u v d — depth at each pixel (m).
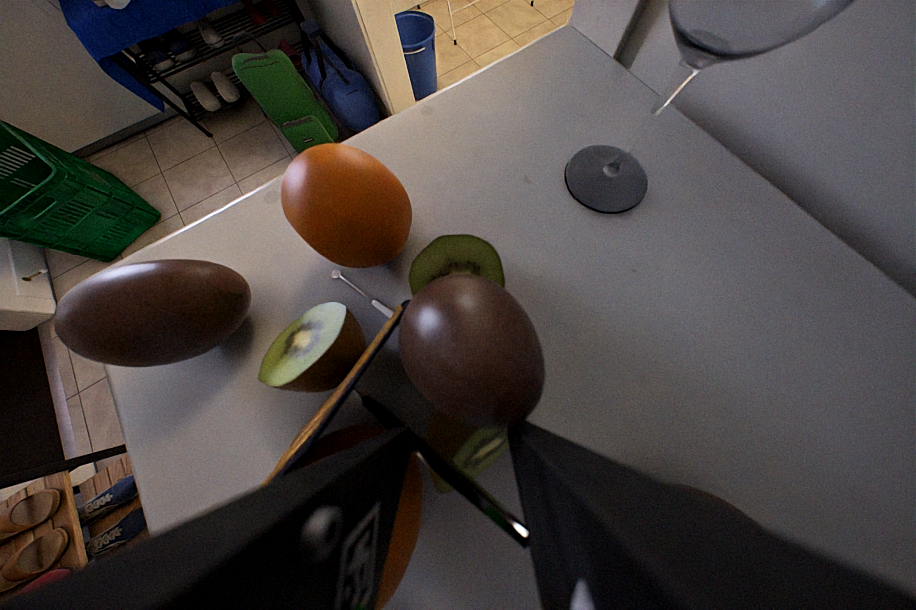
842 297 0.152
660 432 0.134
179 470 0.133
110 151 1.275
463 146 0.189
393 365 0.146
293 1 1.090
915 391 0.137
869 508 0.123
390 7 0.844
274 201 0.178
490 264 0.117
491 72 0.210
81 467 0.858
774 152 0.220
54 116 1.116
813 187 0.213
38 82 1.029
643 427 0.135
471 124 0.194
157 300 0.104
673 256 0.162
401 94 1.099
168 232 1.140
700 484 0.127
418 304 0.082
